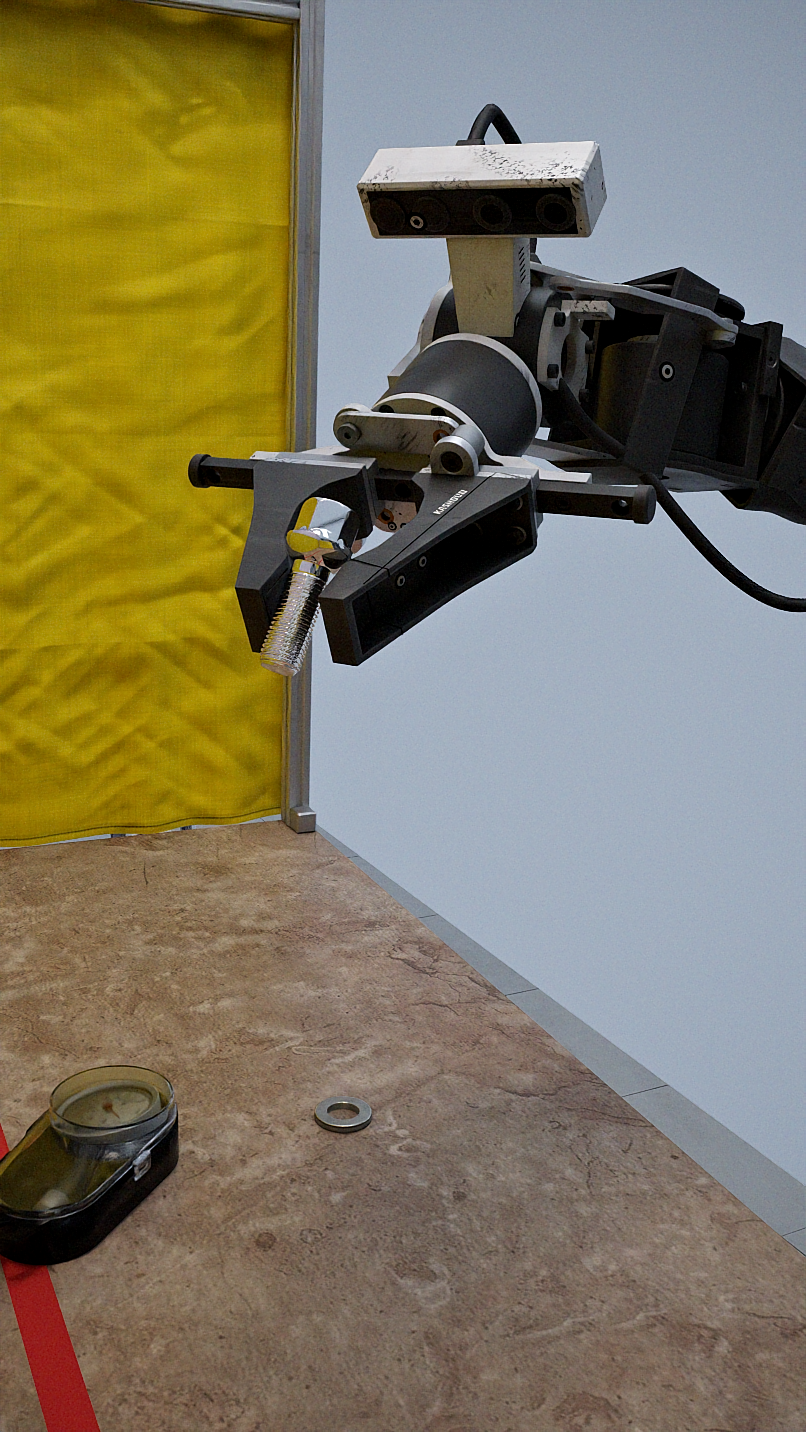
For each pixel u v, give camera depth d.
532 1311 0.557
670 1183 0.650
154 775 1.109
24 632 1.039
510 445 0.491
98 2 0.959
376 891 1.011
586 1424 0.496
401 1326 0.545
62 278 0.996
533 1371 0.522
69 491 1.035
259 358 1.074
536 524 0.459
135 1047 0.764
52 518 1.033
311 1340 0.535
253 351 1.070
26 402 1.002
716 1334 0.546
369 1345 0.534
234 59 1.006
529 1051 0.776
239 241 1.041
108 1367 0.516
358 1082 0.735
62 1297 0.555
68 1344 0.528
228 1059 0.755
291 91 1.020
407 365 0.534
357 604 0.426
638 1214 0.625
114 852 1.073
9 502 1.012
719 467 0.580
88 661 1.073
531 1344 0.537
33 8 0.944
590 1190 0.643
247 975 0.862
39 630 1.046
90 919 0.941
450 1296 0.564
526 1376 0.520
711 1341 0.542
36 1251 0.572
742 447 0.589
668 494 0.554
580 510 0.453
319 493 0.464
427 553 0.444
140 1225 0.604
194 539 1.086
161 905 0.970
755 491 0.596
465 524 0.432
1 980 0.842
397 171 0.504
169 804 1.125
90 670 1.076
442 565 0.455
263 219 1.049
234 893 0.997
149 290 1.020
